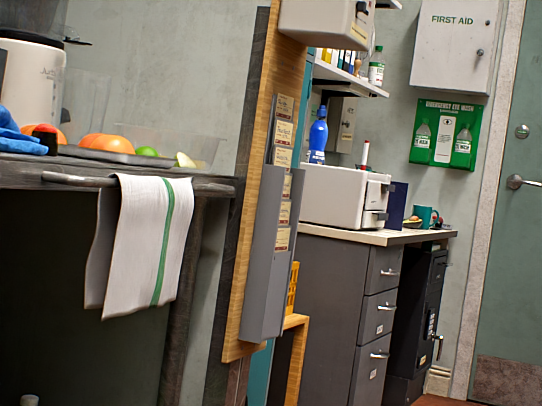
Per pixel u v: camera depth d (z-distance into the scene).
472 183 4.096
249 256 1.695
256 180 1.673
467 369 4.078
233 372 1.732
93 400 1.818
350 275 2.962
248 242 1.681
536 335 3.988
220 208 1.726
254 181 1.665
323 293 2.994
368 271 2.943
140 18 1.793
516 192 4.027
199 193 1.558
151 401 1.772
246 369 1.793
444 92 4.147
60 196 1.853
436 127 4.149
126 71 1.803
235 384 1.750
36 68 1.663
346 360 2.963
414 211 3.716
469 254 4.096
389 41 4.242
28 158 1.108
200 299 1.738
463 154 4.028
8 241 1.897
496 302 4.051
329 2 1.618
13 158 1.081
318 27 1.625
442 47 4.023
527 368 3.998
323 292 2.994
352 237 2.952
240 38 1.717
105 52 1.820
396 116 4.225
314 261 3.007
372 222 3.081
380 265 3.021
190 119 1.751
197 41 1.748
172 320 1.663
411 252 3.759
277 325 1.768
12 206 1.894
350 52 3.356
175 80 1.764
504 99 4.038
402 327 3.768
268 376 2.452
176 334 1.661
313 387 3.002
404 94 4.213
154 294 1.308
